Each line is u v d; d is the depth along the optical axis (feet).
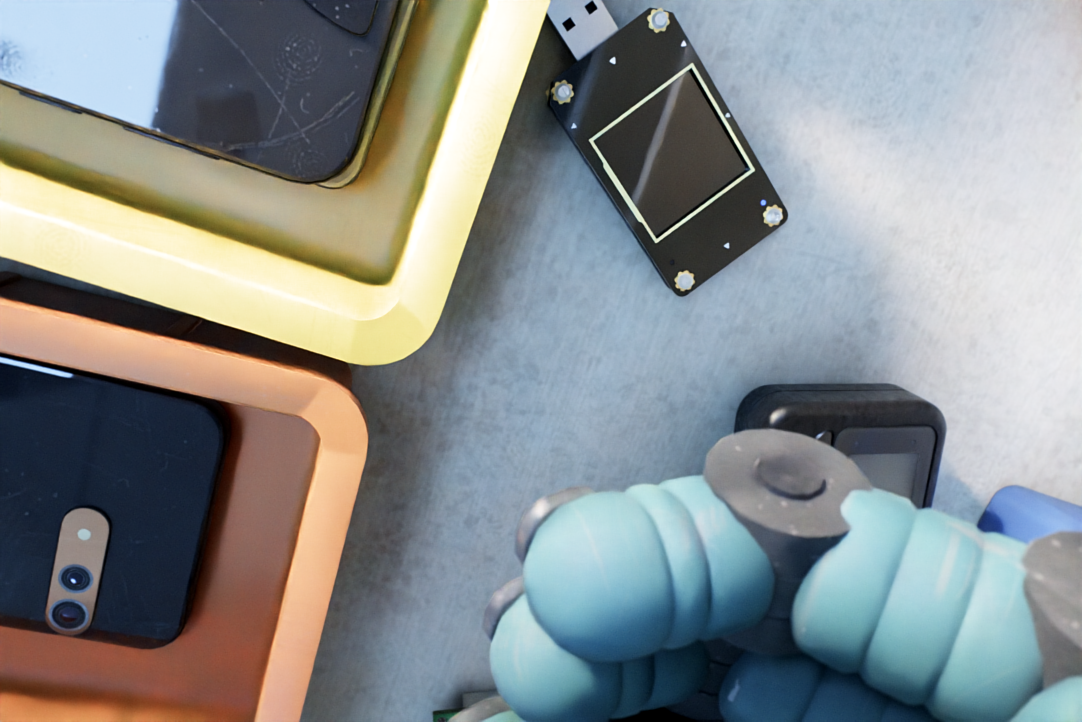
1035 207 0.694
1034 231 0.700
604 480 0.708
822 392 0.660
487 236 0.632
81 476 0.600
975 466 0.762
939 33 0.638
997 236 0.696
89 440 0.593
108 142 0.562
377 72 0.520
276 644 0.543
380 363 0.497
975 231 0.692
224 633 0.684
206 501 0.620
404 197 0.602
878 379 0.720
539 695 0.229
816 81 0.635
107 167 0.567
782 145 0.645
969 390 0.737
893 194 0.671
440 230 0.479
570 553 0.197
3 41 0.483
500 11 0.449
